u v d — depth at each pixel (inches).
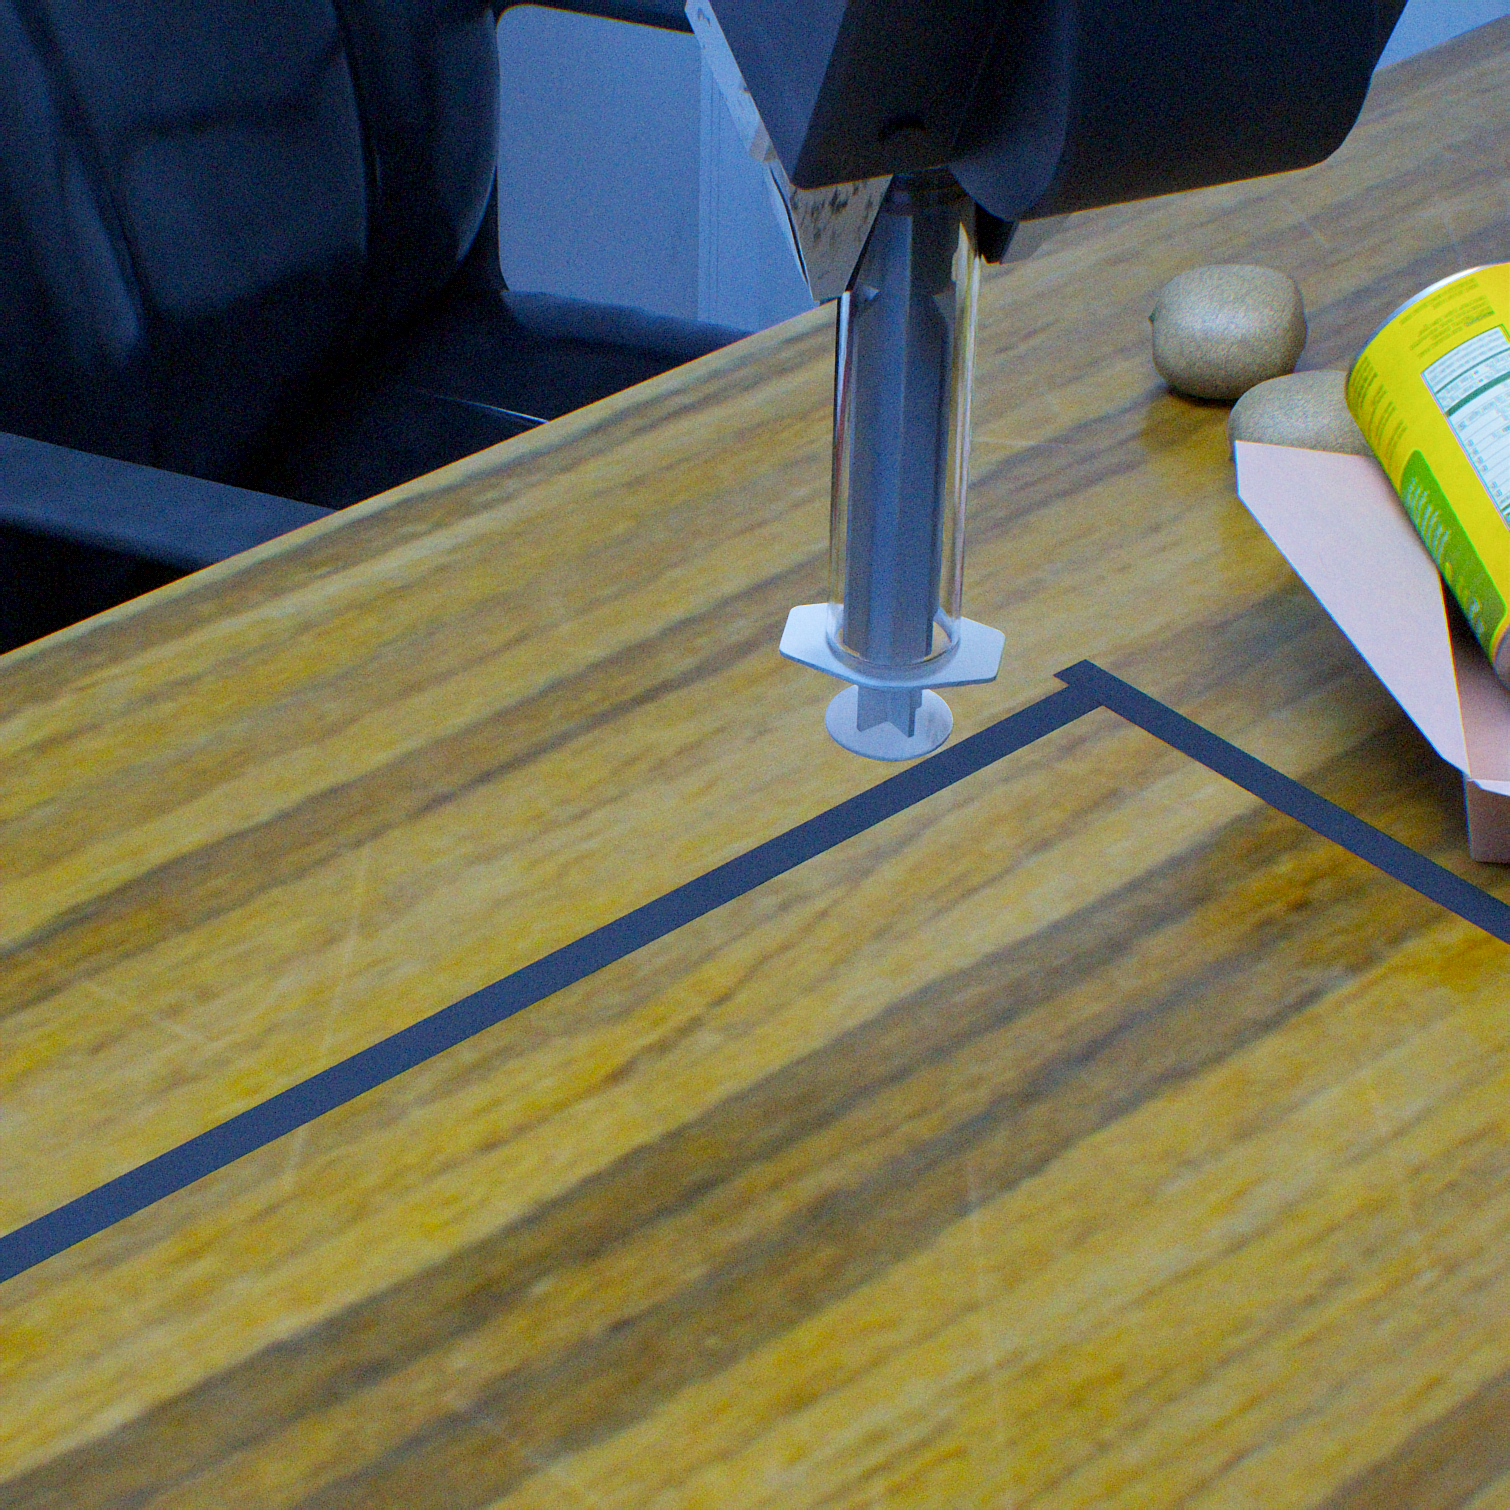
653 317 82.81
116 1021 41.10
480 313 83.01
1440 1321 37.80
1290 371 51.51
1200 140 19.88
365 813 44.17
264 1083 40.33
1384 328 46.28
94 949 42.08
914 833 44.06
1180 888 43.33
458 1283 37.96
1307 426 48.83
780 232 99.16
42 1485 35.69
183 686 46.15
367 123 78.19
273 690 46.12
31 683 46.14
